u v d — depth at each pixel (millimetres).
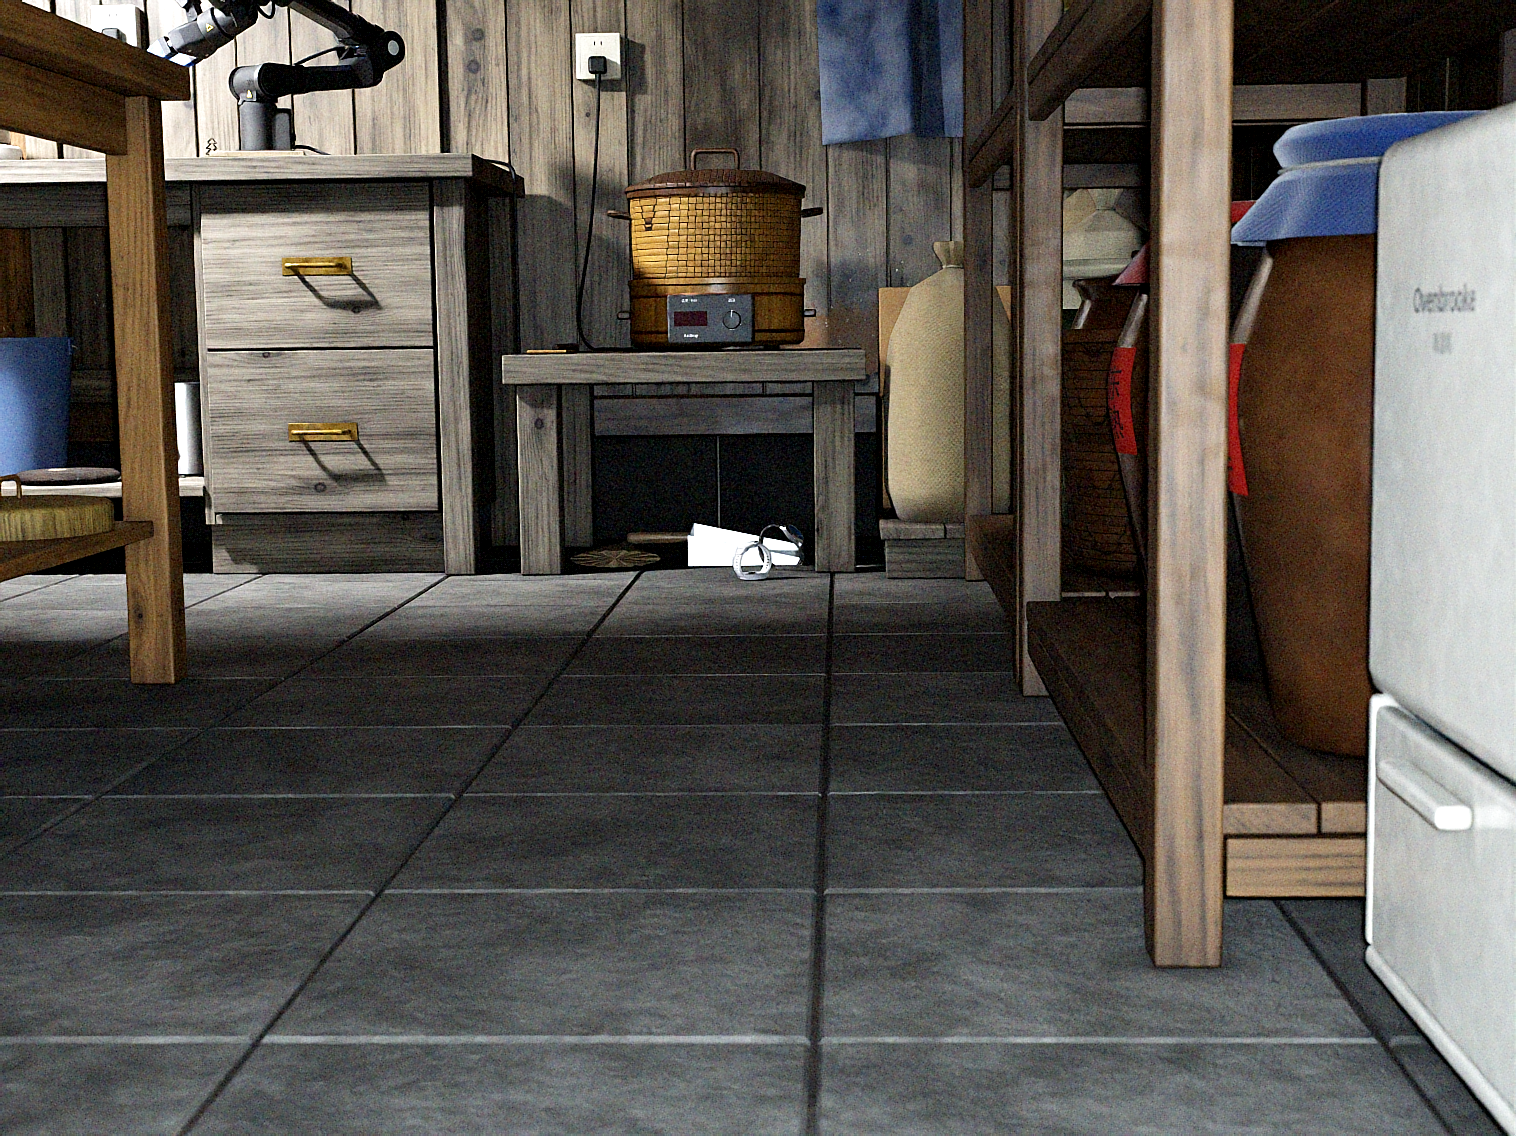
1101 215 3620
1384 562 1206
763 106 4200
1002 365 3562
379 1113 1160
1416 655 1140
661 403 4252
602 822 1836
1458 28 1934
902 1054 1240
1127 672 1906
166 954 1461
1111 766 1655
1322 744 1524
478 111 4223
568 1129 1132
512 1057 1246
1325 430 1450
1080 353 2585
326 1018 1319
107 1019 1324
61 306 4283
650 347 4155
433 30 4190
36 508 2344
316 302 3684
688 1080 1204
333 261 3673
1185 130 1332
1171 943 1392
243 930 1518
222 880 1660
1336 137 1464
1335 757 1522
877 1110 1152
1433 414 1104
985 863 1678
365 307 3681
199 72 4237
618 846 1750
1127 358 2162
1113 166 3458
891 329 3874
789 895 1590
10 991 1384
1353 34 1964
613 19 4193
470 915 1548
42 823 1861
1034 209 2358
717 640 2909
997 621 3052
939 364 3553
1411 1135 1107
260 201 3668
